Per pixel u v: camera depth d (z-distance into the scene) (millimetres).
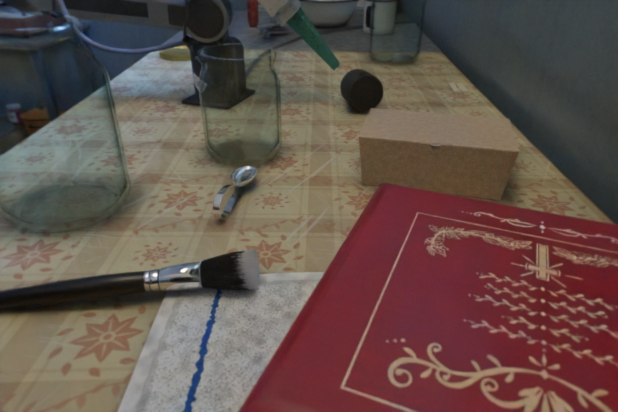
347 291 235
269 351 302
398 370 194
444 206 310
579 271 254
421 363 198
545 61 644
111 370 296
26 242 411
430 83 862
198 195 486
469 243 273
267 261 391
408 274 247
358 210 465
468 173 478
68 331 324
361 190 501
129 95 765
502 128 506
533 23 683
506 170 468
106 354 306
